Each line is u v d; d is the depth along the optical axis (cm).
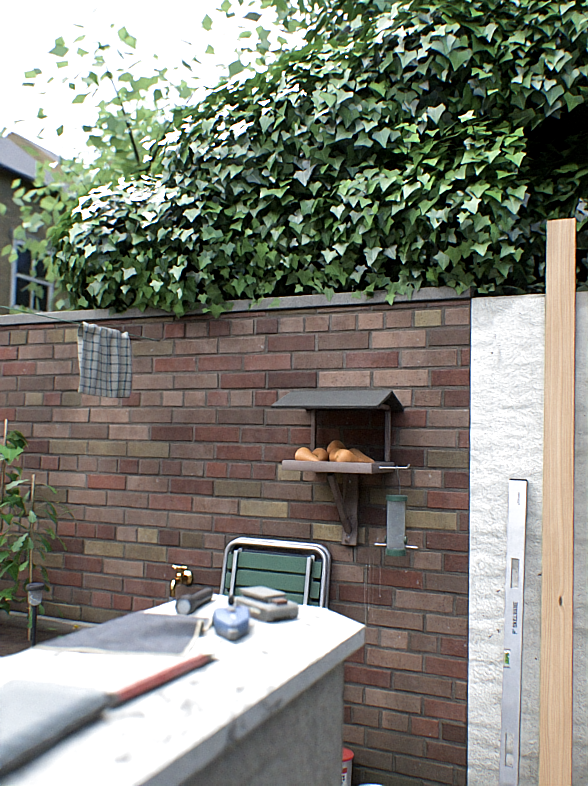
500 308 263.5
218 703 98.3
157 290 304.3
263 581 285.0
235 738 96.3
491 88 265.5
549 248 255.3
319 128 278.6
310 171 282.1
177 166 340.6
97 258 316.9
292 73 329.3
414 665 267.7
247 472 301.0
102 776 76.3
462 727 259.5
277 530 293.5
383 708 271.8
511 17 274.1
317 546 283.9
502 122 269.0
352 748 275.1
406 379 276.0
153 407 322.4
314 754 129.6
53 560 339.2
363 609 277.2
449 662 262.8
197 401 313.0
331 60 285.0
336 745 139.7
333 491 264.7
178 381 317.4
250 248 294.0
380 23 277.3
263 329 302.0
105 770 77.4
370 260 275.5
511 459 258.9
